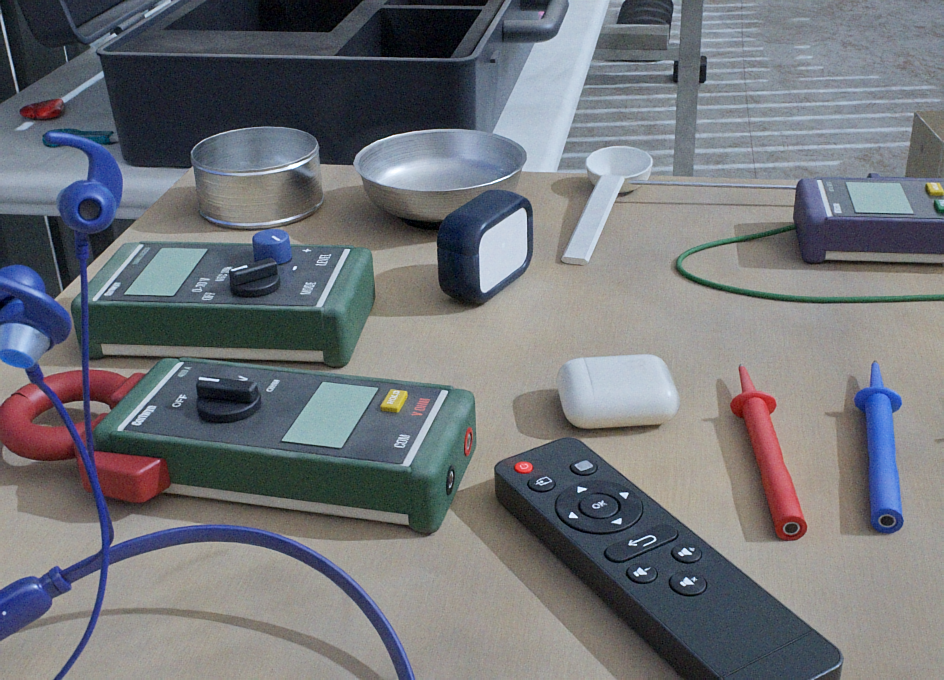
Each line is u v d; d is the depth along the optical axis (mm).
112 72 1035
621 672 413
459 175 792
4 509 505
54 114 1199
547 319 638
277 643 430
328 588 456
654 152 3179
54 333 279
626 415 534
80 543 484
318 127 1030
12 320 274
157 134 1058
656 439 537
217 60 1013
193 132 1052
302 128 1033
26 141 1150
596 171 802
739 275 678
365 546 477
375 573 462
